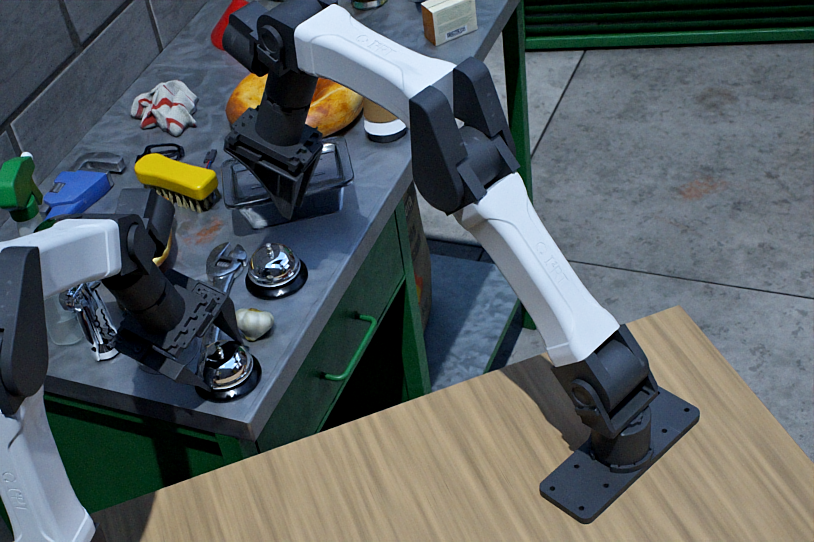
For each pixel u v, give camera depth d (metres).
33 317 0.991
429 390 2.034
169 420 1.441
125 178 1.776
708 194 2.876
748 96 3.132
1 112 1.699
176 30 2.068
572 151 3.091
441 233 2.942
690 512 1.217
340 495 1.312
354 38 1.202
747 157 2.951
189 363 1.460
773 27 3.266
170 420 1.440
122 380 1.459
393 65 1.168
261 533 1.293
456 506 1.274
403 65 1.164
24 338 0.978
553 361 1.219
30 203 1.405
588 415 1.205
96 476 1.660
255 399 1.396
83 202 1.723
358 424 1.383
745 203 2.829
